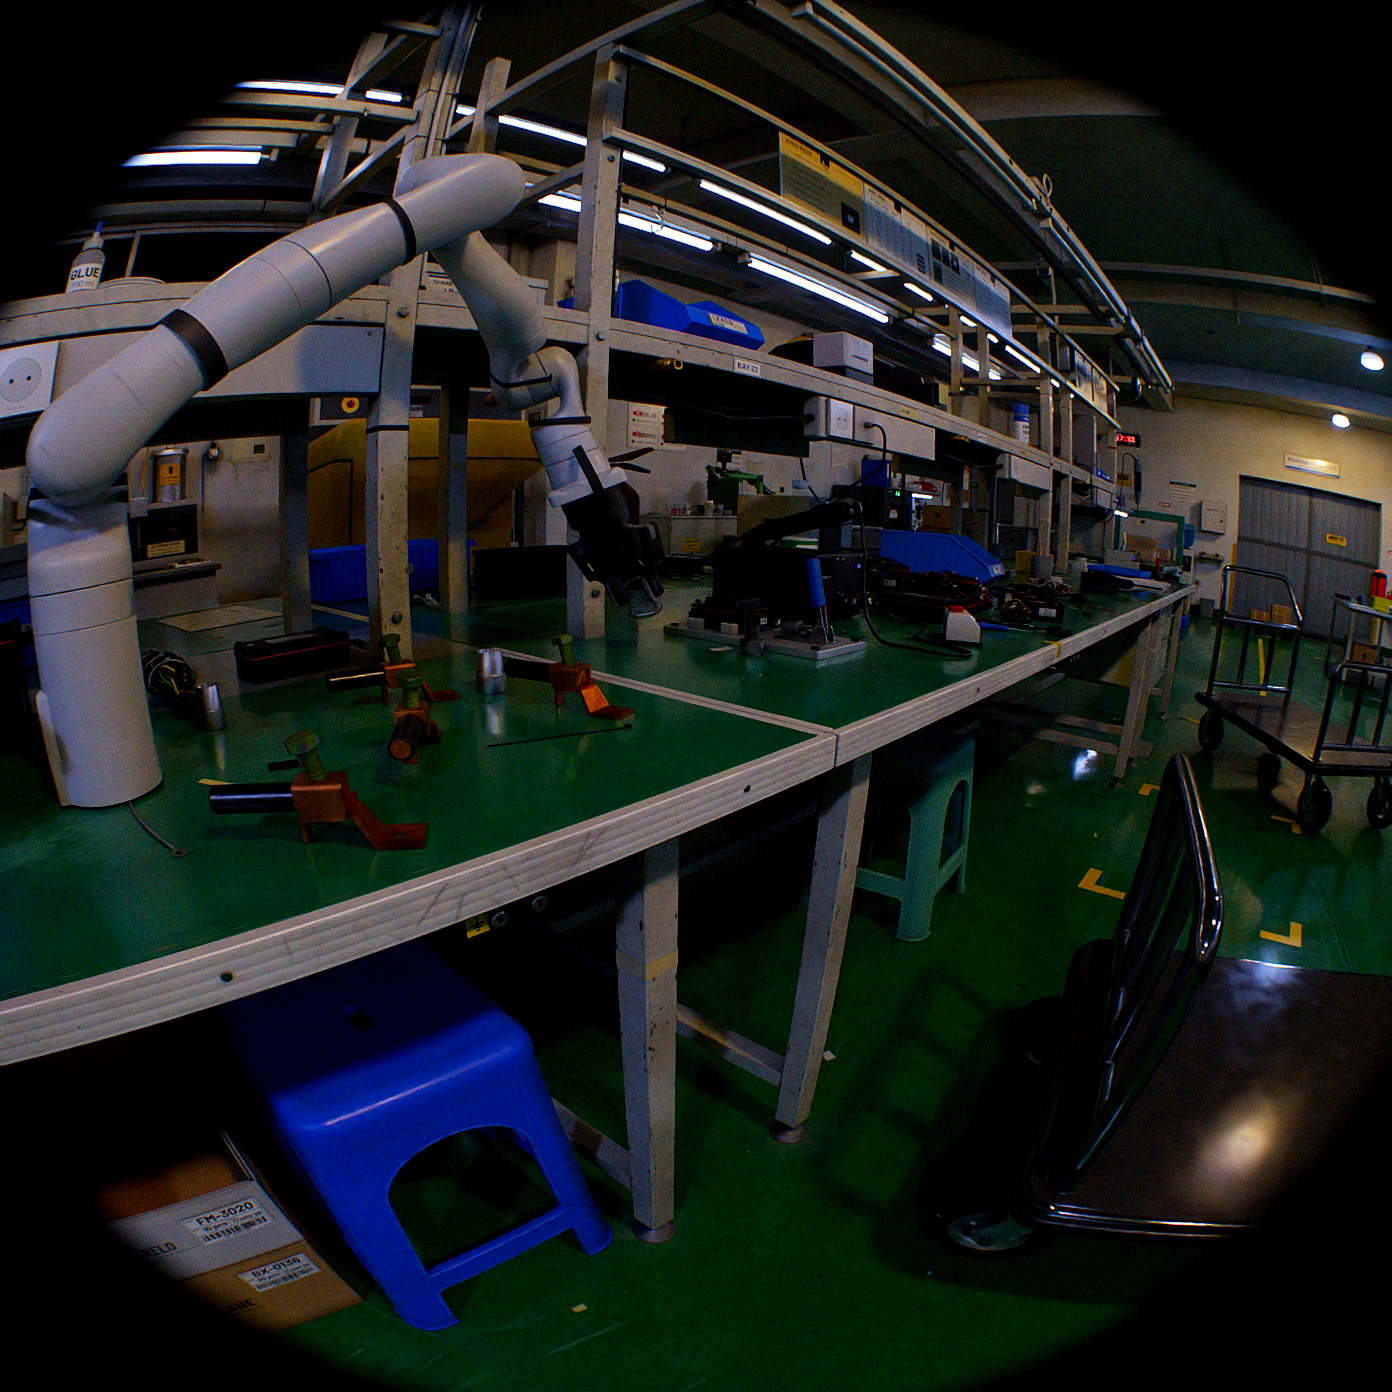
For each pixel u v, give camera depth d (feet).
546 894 1.485
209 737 1.913
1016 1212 1.856
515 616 4.102
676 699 2.422
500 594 4.871
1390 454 18.800
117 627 1.327
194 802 1.455
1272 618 24.094
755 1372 1.753
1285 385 17.303
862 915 5.601
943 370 24.544
